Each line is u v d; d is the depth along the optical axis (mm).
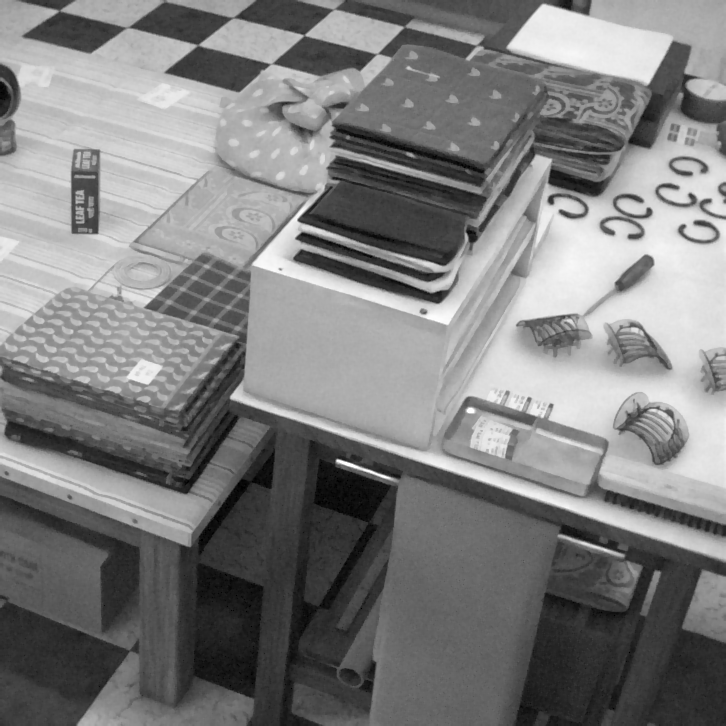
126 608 2579
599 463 1890
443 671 2070
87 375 2113
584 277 2254
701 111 2729
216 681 2464
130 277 2594
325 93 2905
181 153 2981
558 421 1958
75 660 2469
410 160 1854
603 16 4487
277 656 2260
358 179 1900
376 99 1939
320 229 1805
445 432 1879
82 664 2463
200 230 2728
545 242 2326
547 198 2441
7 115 2851
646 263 2260
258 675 2304
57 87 3171
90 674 2448
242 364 2250
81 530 2484
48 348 2154
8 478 2194
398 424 1876
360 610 2363
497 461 1854
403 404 1855
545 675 2275
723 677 2574
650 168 2567
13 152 2925
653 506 1836
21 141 2964
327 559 2729
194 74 4302
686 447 1939
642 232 2368
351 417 1900
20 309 2494
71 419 2155
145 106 3134
